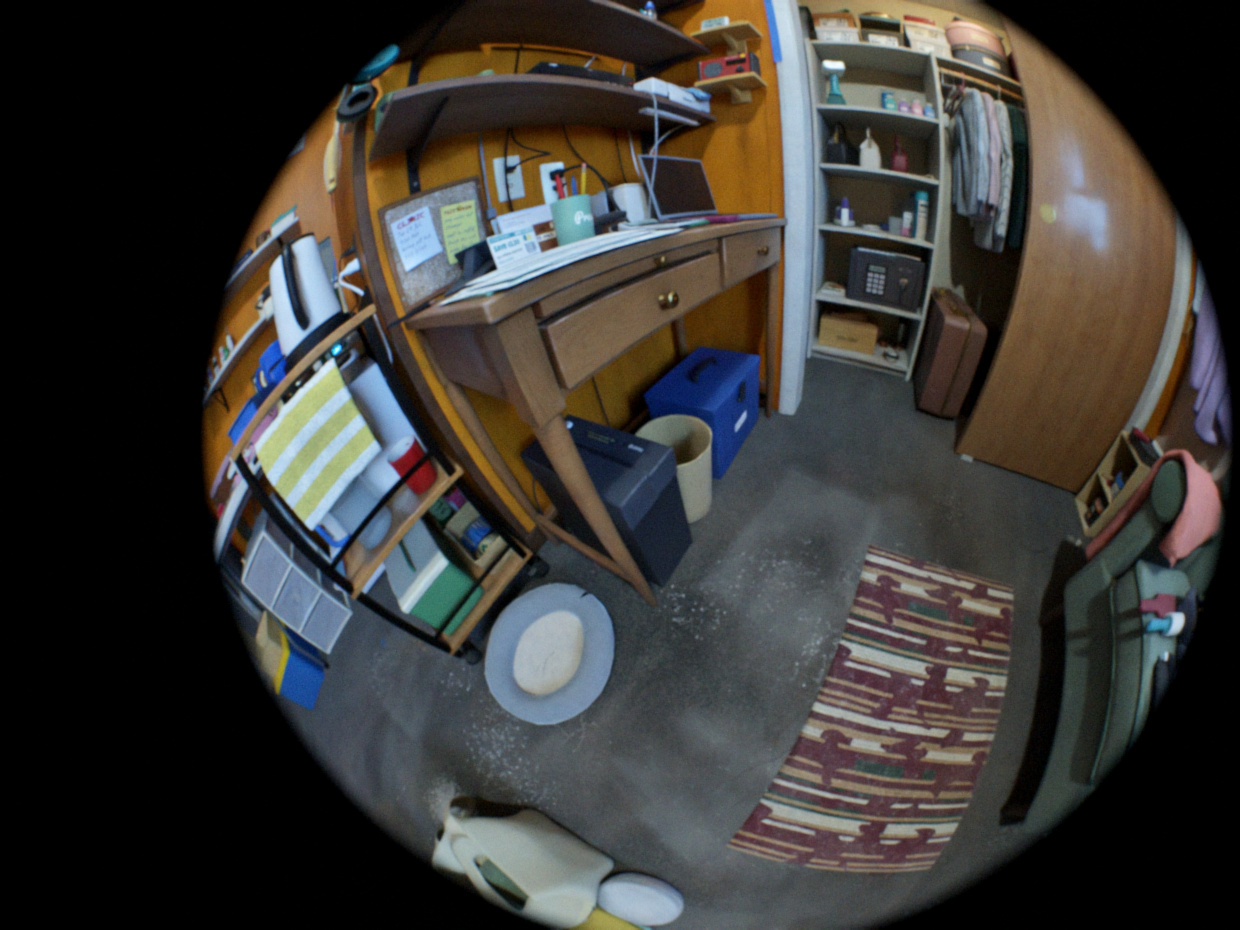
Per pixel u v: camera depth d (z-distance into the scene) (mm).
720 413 862
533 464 599
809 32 551
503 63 192
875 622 622
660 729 478
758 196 763
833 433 1148
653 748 442
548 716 430
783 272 901
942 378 1047
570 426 684
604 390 968
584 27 190
